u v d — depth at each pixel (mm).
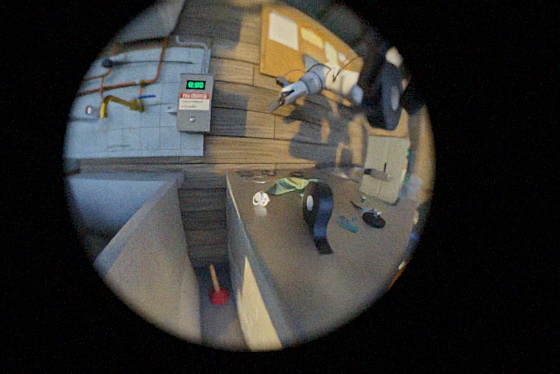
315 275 96
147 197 368
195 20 355
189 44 380
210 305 450
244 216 220
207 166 561
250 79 527
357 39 650
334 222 191
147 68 355
